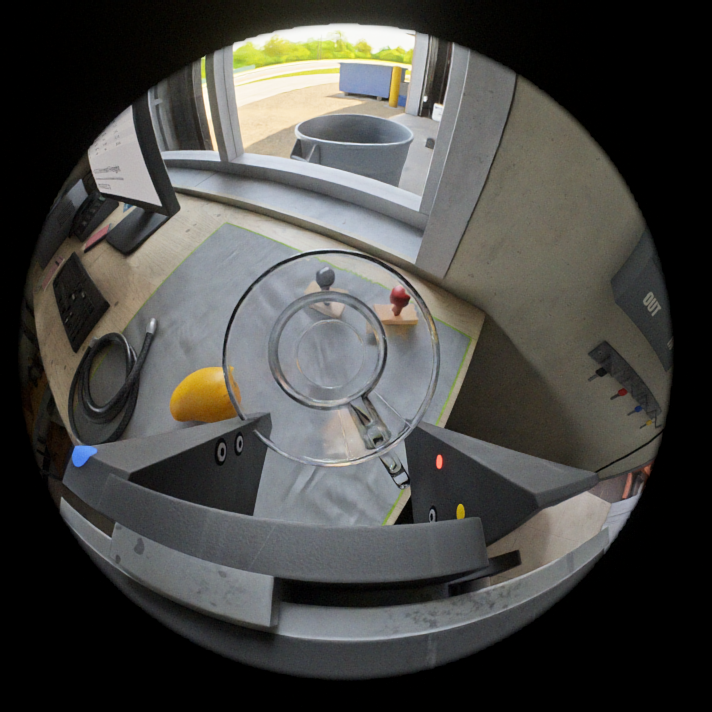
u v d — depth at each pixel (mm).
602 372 322
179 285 443
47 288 461
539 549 915
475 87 158
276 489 308
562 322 348
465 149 239
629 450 402
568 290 301
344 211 510
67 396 330
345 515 297
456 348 403
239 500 81
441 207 329
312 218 497
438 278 447
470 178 269
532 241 288
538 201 238
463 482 59
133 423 327
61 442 916
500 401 629
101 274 466
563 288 305
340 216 502
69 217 537
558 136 149
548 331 382
